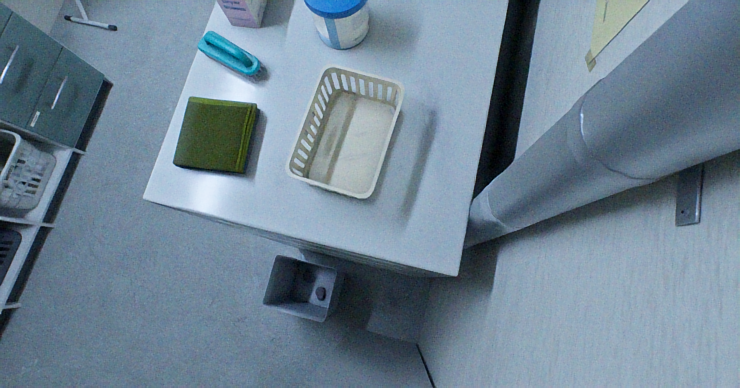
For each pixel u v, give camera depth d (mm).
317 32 849
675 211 316
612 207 412
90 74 2161
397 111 699
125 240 2137
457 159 766
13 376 2001
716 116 204
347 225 747
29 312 2073
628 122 255
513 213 527
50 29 2477
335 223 749
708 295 267
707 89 197
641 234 353
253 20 831
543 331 513
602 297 392
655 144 248
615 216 402
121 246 2130
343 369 1117
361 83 815
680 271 296
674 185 324
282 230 751
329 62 830
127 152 2258
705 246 278
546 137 386
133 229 2149
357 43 827
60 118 2043
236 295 2037
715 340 254
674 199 320
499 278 776
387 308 1983
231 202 770
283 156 786
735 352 239
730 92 190
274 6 870
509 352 623
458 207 744
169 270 2086
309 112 715
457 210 743
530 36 981
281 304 1755
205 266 2081
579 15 652
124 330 2025
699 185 293
